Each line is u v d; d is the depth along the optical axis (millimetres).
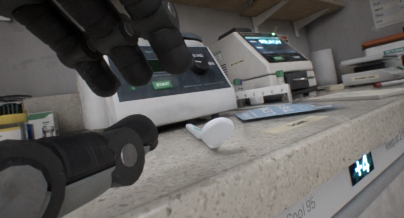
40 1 77
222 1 924
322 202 200
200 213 95
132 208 88
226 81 393
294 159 136
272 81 560
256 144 161
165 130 330
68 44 89
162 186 107
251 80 621
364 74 667
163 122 302
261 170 119
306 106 285
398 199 294
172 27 82
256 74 600
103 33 83
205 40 933
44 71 605
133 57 93
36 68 597
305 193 137
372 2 1076
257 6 976
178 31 86
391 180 289
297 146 142
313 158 147
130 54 92
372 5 1077
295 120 238
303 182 137
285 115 289
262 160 124
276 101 584
